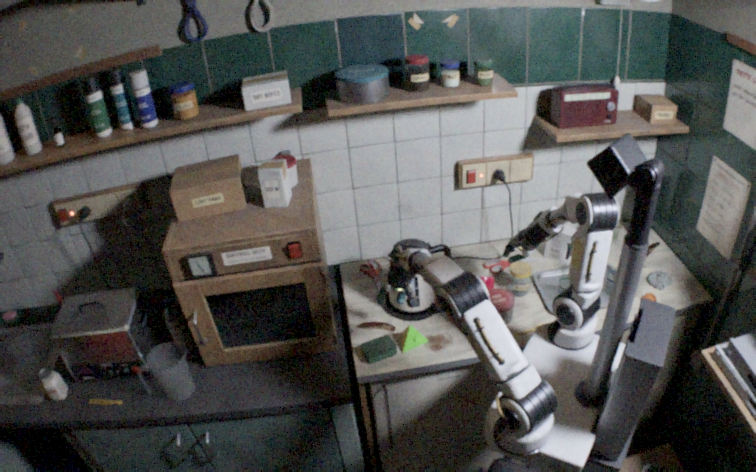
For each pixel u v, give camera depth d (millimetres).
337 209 1807
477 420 1788
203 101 1518
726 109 1371
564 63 1610
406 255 1330
